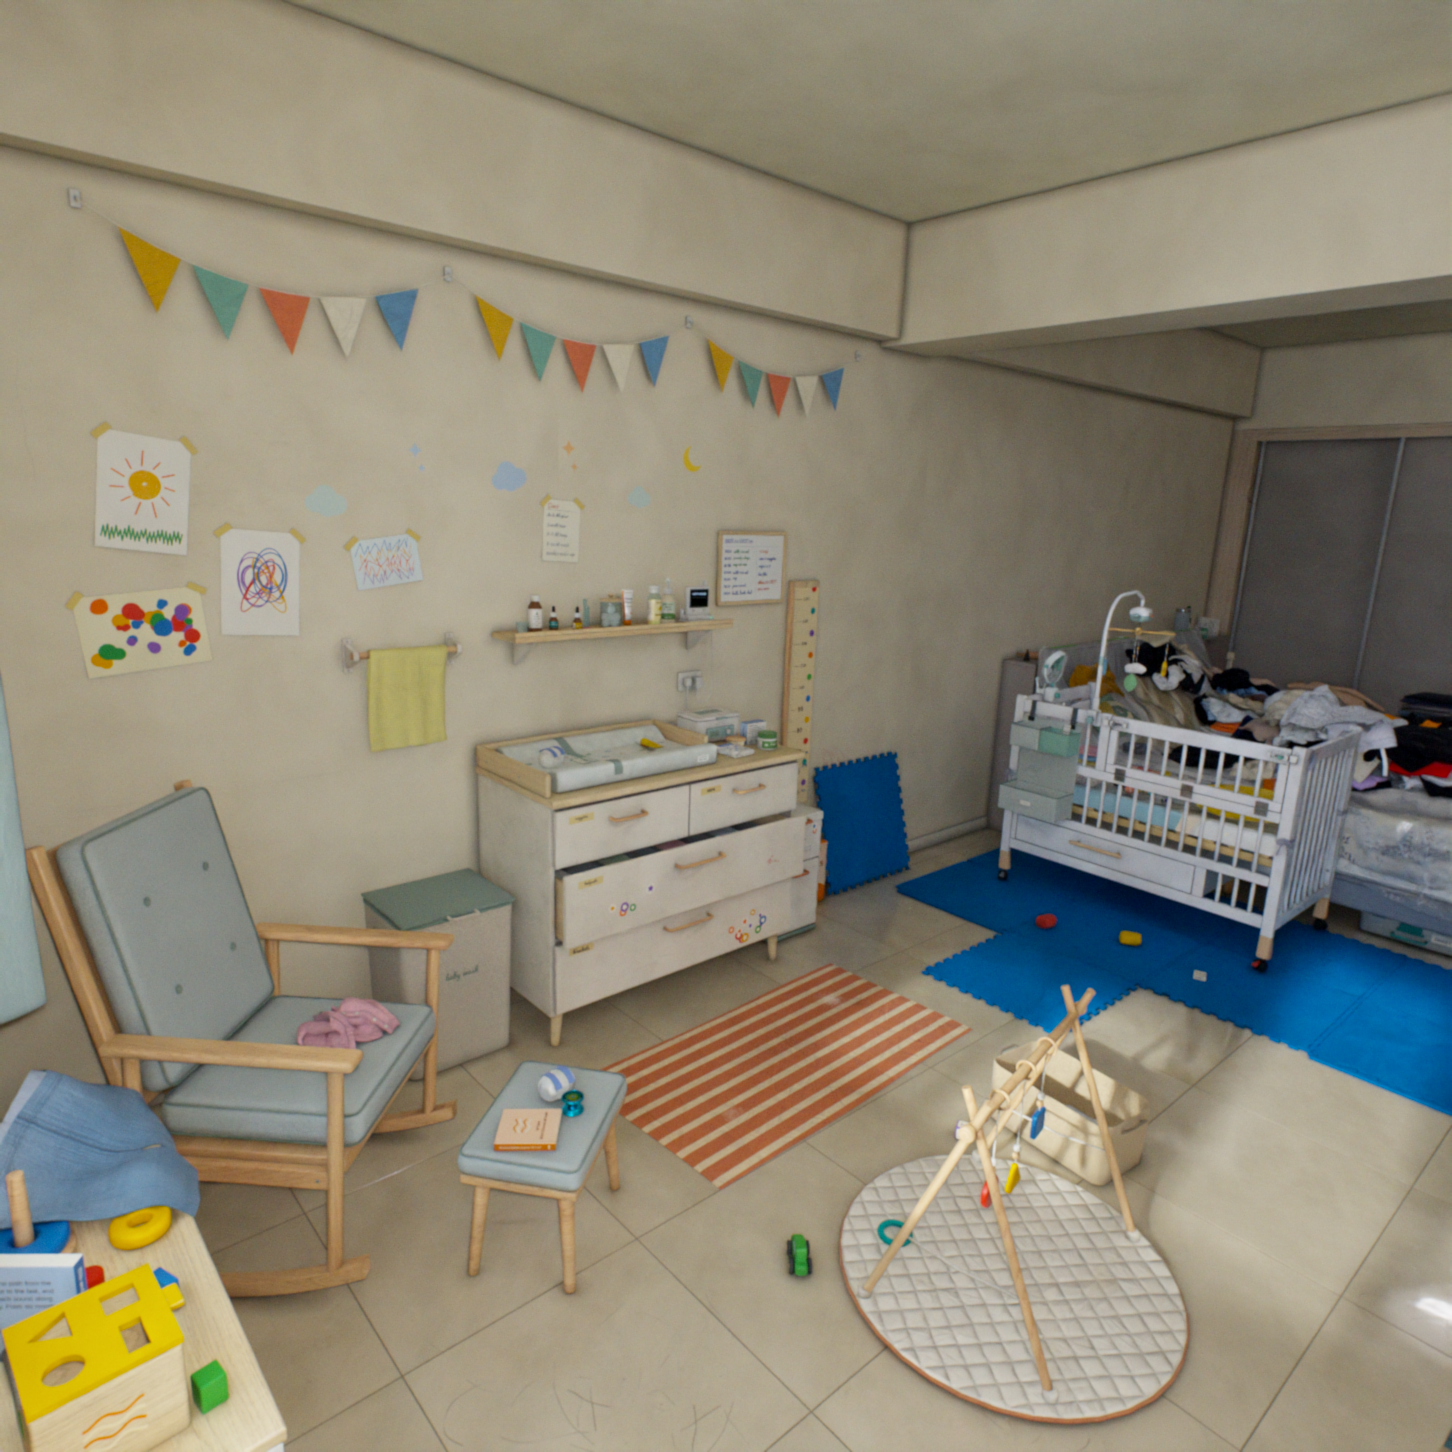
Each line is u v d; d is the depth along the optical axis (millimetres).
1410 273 2789
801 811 4027
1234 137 3027
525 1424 1888
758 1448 1857
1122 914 4412
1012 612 5360
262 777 2843
